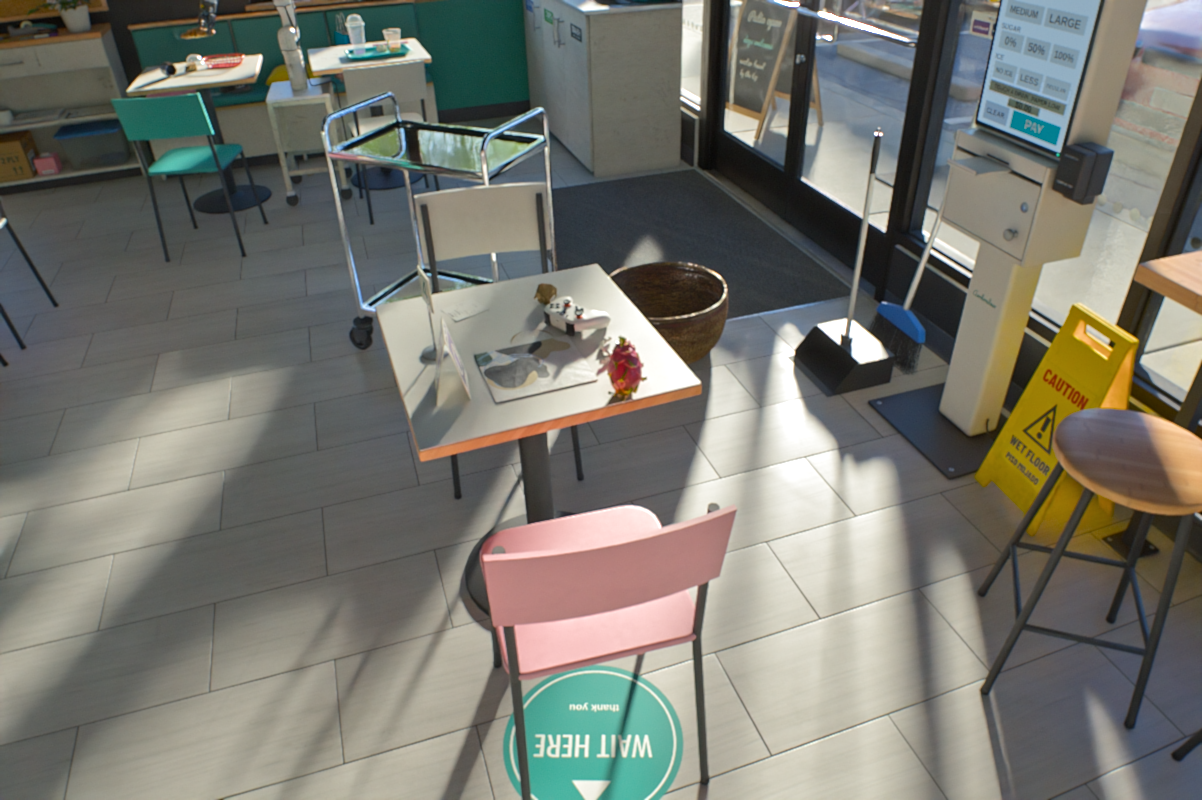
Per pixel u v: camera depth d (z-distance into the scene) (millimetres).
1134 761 1762
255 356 3293
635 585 1334
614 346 1692
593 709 1918
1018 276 2392
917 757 1794
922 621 2109
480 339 1897
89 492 2607
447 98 5901
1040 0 2045
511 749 1836
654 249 4058
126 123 3693
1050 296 3573
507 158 2715
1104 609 2120
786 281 3739
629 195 4681
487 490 2581
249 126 5125
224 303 3689
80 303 3732
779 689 1952
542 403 1676
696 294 3380
